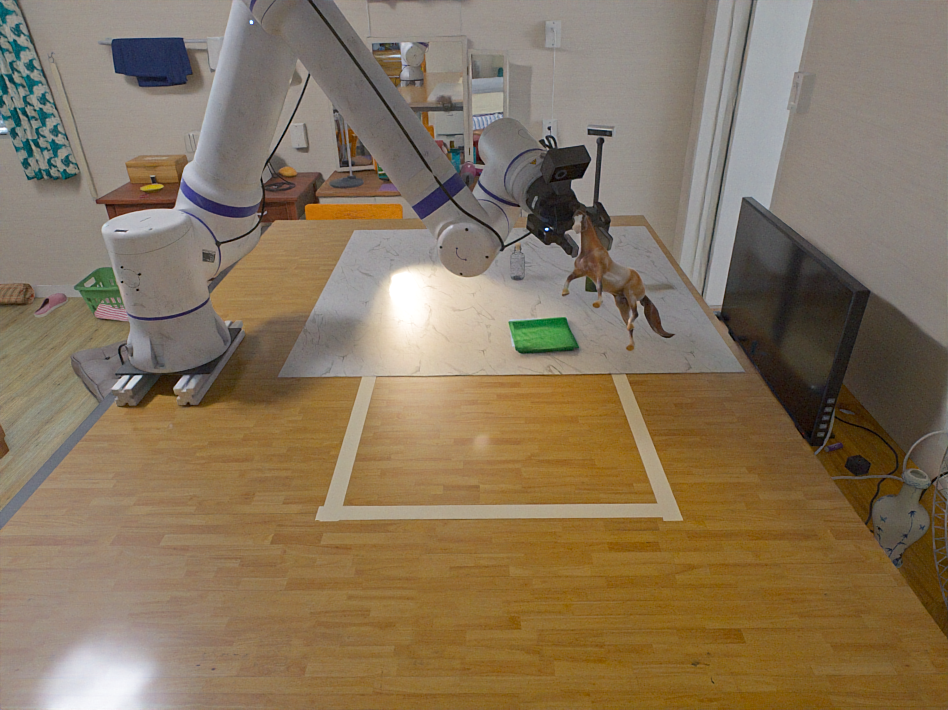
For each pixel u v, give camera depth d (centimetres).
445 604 84.0
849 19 189.6
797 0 293.8
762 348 189.3
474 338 147.5
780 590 85.0
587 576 87.6
